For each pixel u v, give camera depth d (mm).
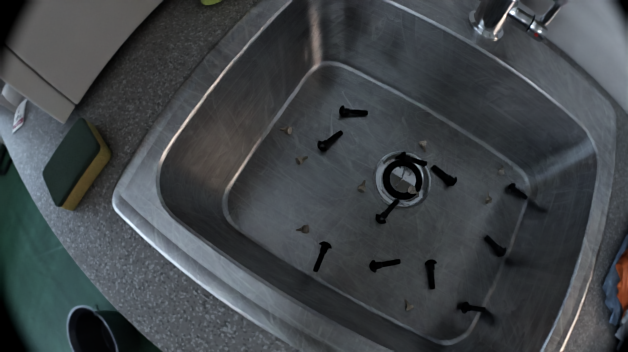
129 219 278
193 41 339
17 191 1220
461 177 465
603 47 273
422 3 349
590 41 286
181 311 258
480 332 374
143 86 324
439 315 409
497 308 373
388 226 447
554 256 311
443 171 458
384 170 469
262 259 358
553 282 286
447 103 457
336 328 253
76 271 1110
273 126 490
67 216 282
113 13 282
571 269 264
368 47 450
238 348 249
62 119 291
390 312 413
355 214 452
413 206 452
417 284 423
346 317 299
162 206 283
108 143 305
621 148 298
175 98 313
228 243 327
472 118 449
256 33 336
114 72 333
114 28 299
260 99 424
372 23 400
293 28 396
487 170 467
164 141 301
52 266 1109
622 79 281
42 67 222
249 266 285
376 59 464
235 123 398
